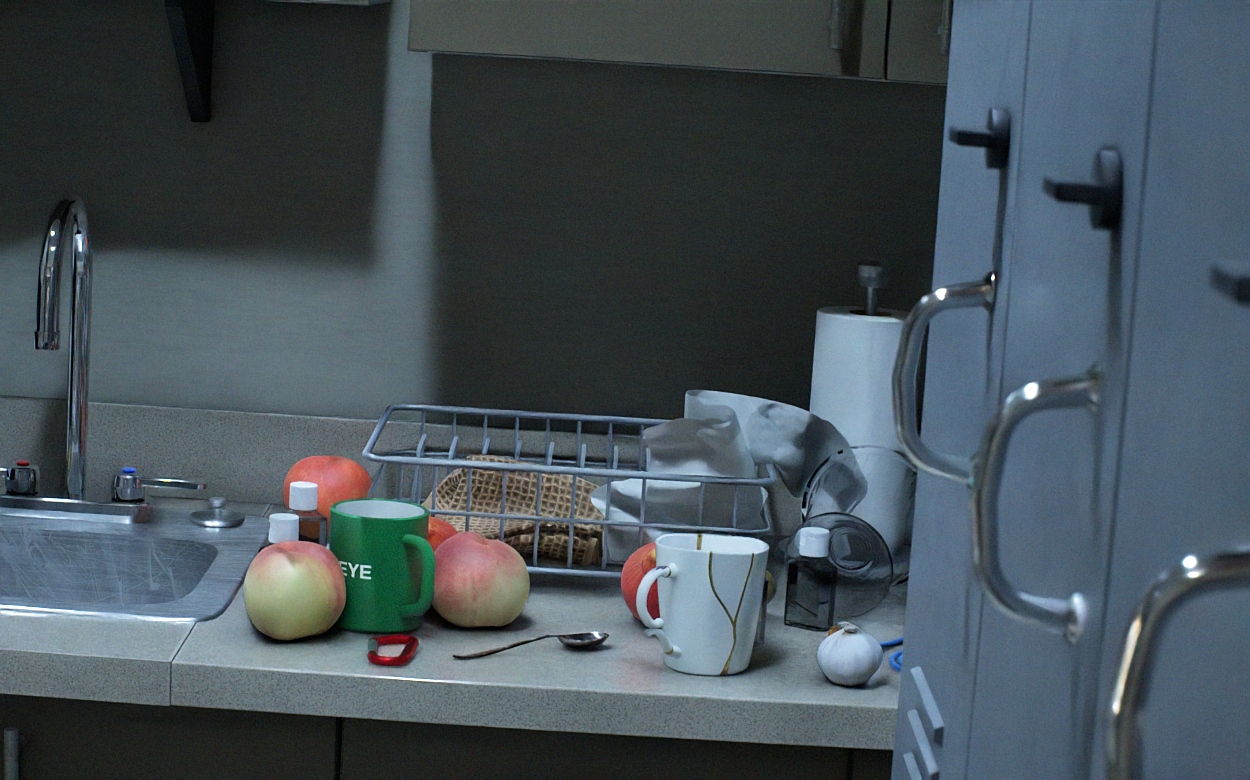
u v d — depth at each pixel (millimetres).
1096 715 984
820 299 2638
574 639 2189
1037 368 1171
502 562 2199
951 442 1439
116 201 2626
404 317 2643
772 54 2282
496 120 2612
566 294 2638
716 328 2643
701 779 2113
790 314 2640
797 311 2640
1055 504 1103
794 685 2109
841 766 2111
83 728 2109
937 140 2613
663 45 2281
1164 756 863
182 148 2617
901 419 1323
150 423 2645
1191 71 886
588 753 2110
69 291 2640
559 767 2112
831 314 2500
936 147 2614
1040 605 1030
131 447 2649
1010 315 1258
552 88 2607
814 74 2286
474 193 2623
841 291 2637
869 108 2609
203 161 2619
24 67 2605
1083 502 1040
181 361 2650
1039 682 1113
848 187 2621
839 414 2500
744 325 2642
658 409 2656
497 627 2233
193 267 2636
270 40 2601
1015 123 1276
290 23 2598
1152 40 956
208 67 2583
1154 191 938
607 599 2355
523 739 2108
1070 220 1108
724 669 2121
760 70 2285
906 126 2611
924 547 1526
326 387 2654
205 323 2644
